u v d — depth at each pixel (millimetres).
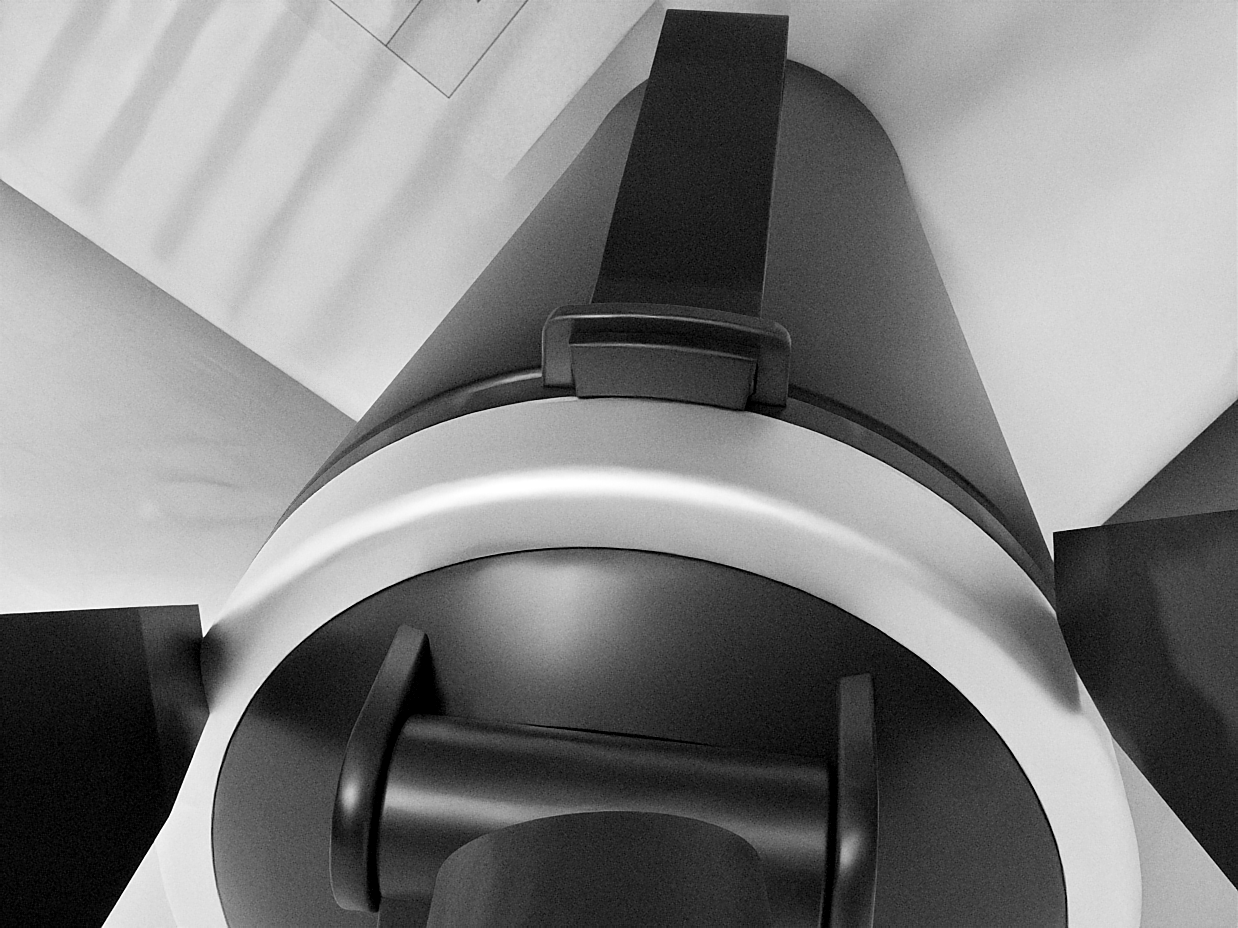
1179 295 310
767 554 120
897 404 146
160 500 398
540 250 189
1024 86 297
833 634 120
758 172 161
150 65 322
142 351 441
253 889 136
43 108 329
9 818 99
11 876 99
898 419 142
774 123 171
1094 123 298
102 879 111
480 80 312
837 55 300
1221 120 295
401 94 316
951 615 120
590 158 245
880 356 157
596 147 254
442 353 161
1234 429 477
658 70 182
